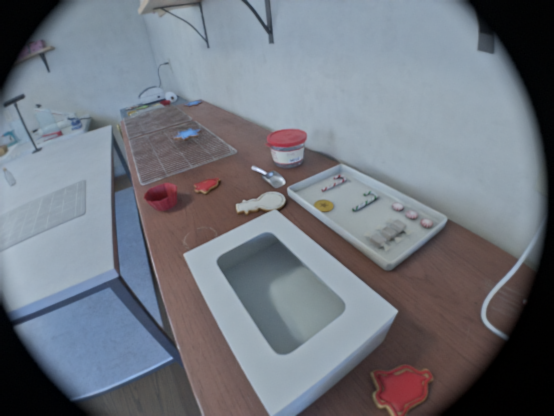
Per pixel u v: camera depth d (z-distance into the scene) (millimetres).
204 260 292
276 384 177
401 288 300
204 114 1081
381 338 236
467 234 355
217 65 1037
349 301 228
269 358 195
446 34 299
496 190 321
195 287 340
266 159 643
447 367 215
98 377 774
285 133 595
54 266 568
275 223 332
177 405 871
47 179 1034
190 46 1248
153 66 2345
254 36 711
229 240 315
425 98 368
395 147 455
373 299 226
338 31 456
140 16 2075
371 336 201
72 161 1175
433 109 364
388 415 192
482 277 291
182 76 1622
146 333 917
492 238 348
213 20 900
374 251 331
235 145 746
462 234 356
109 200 805
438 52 320
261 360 194
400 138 438
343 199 461
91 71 2086
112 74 2191
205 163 625
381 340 243
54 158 1265
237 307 237
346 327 208
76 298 543
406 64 371
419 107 383
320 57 527
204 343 273
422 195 442
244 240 312
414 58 356
